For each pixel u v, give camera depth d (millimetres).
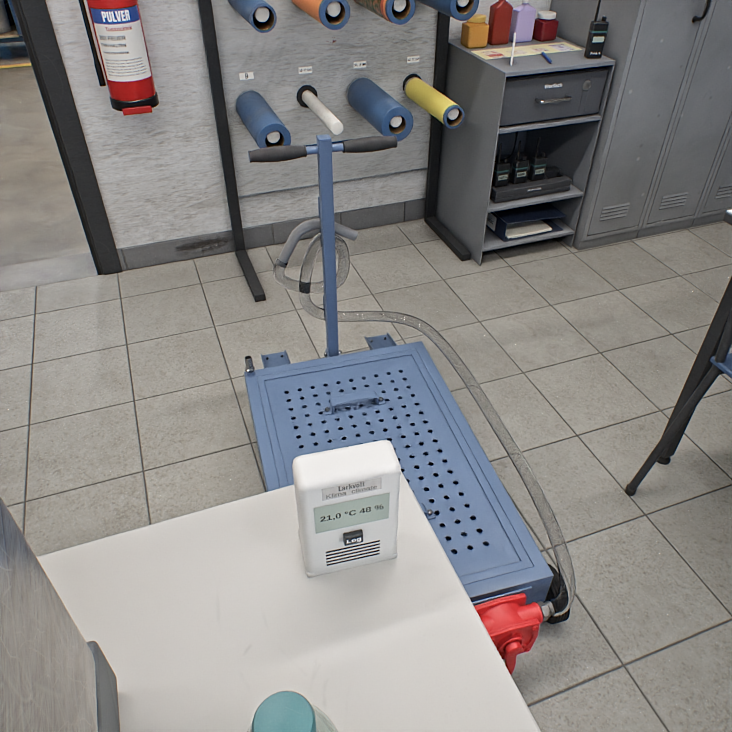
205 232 2557
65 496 1669
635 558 1532
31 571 281
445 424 1628
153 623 441
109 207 2362
